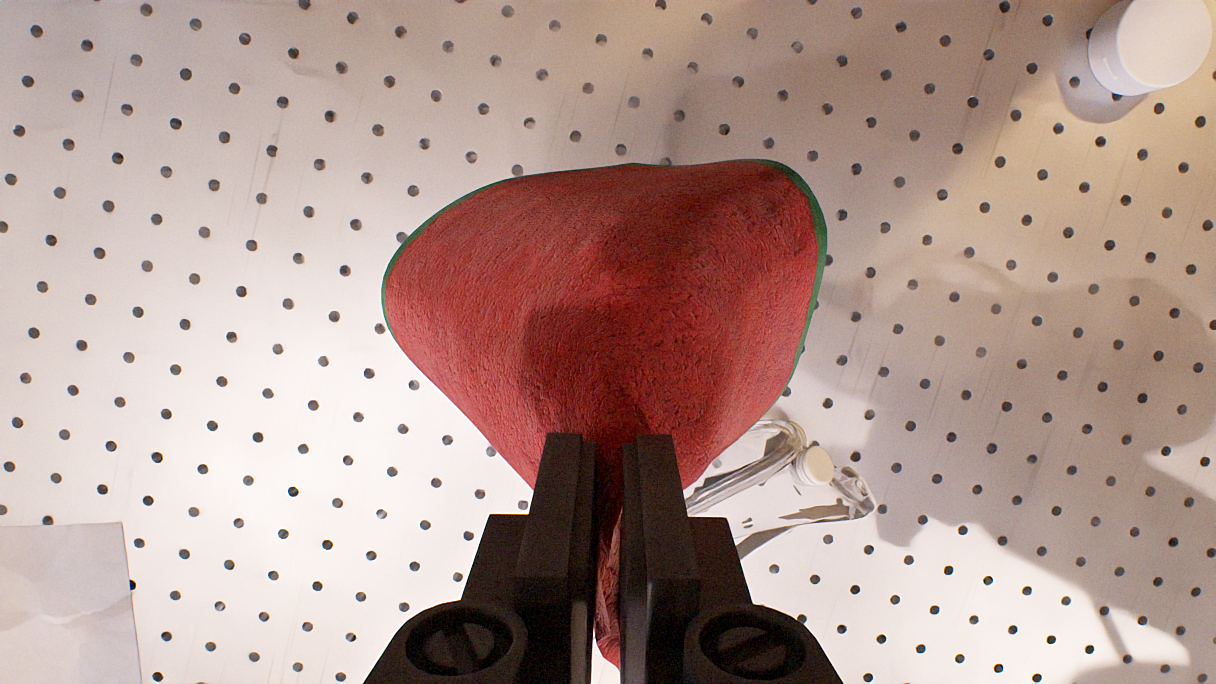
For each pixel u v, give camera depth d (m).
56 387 0.402
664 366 0.119
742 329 0.138
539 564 0.073
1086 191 0.411
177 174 0.389
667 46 0.390
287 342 0.403
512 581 0.084
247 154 0.389
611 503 0.100
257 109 0.386
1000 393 0.423
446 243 0.177
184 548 0.417
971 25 0.395
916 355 0.418
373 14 0.382
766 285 0.147
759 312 0.145
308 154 0.390
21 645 0.420
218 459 0.411
